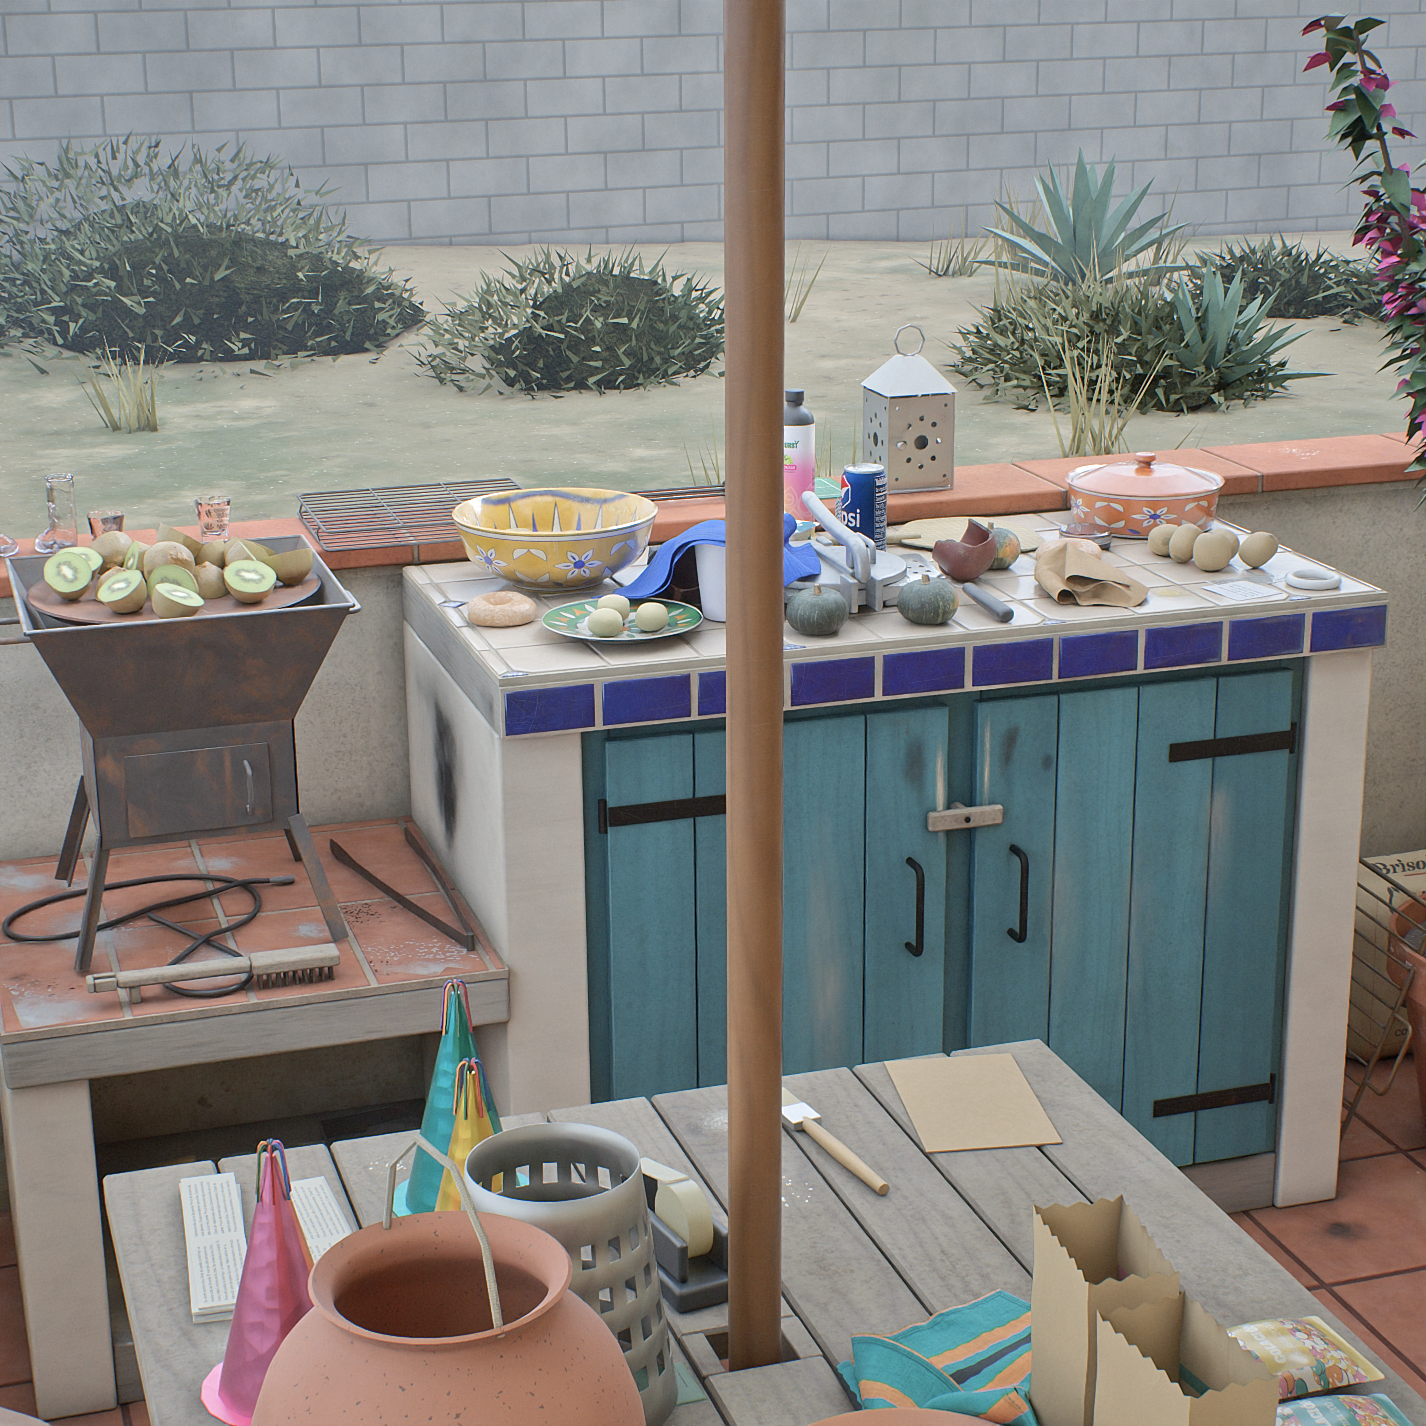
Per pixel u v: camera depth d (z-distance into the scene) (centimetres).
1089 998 328.3
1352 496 384.0
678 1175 186.0
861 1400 169.6
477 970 300.6
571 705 293.5
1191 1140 339.3
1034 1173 201.4
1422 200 334.5
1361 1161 360.8
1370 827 401.6
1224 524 359.3
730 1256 174.5
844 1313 181.7
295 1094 359.5
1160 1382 145.0
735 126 150.9
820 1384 173.0
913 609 307.9
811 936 313.6
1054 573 321.9
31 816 337.2
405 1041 362.3
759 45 149.1
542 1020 306.5
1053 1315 160.5
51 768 336.2
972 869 318.9
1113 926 326.3
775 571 159.2
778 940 167.1
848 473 337.0
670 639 304.9
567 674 293.1
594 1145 172.3
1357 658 326.9
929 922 318.1
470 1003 300.9
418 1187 195.4
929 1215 195.1
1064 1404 159.7
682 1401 171.1
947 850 318.4
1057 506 367.5
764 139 150.8
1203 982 333.1
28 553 336.4
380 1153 205.8
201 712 298.8
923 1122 209.6
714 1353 176.9
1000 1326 179.5
